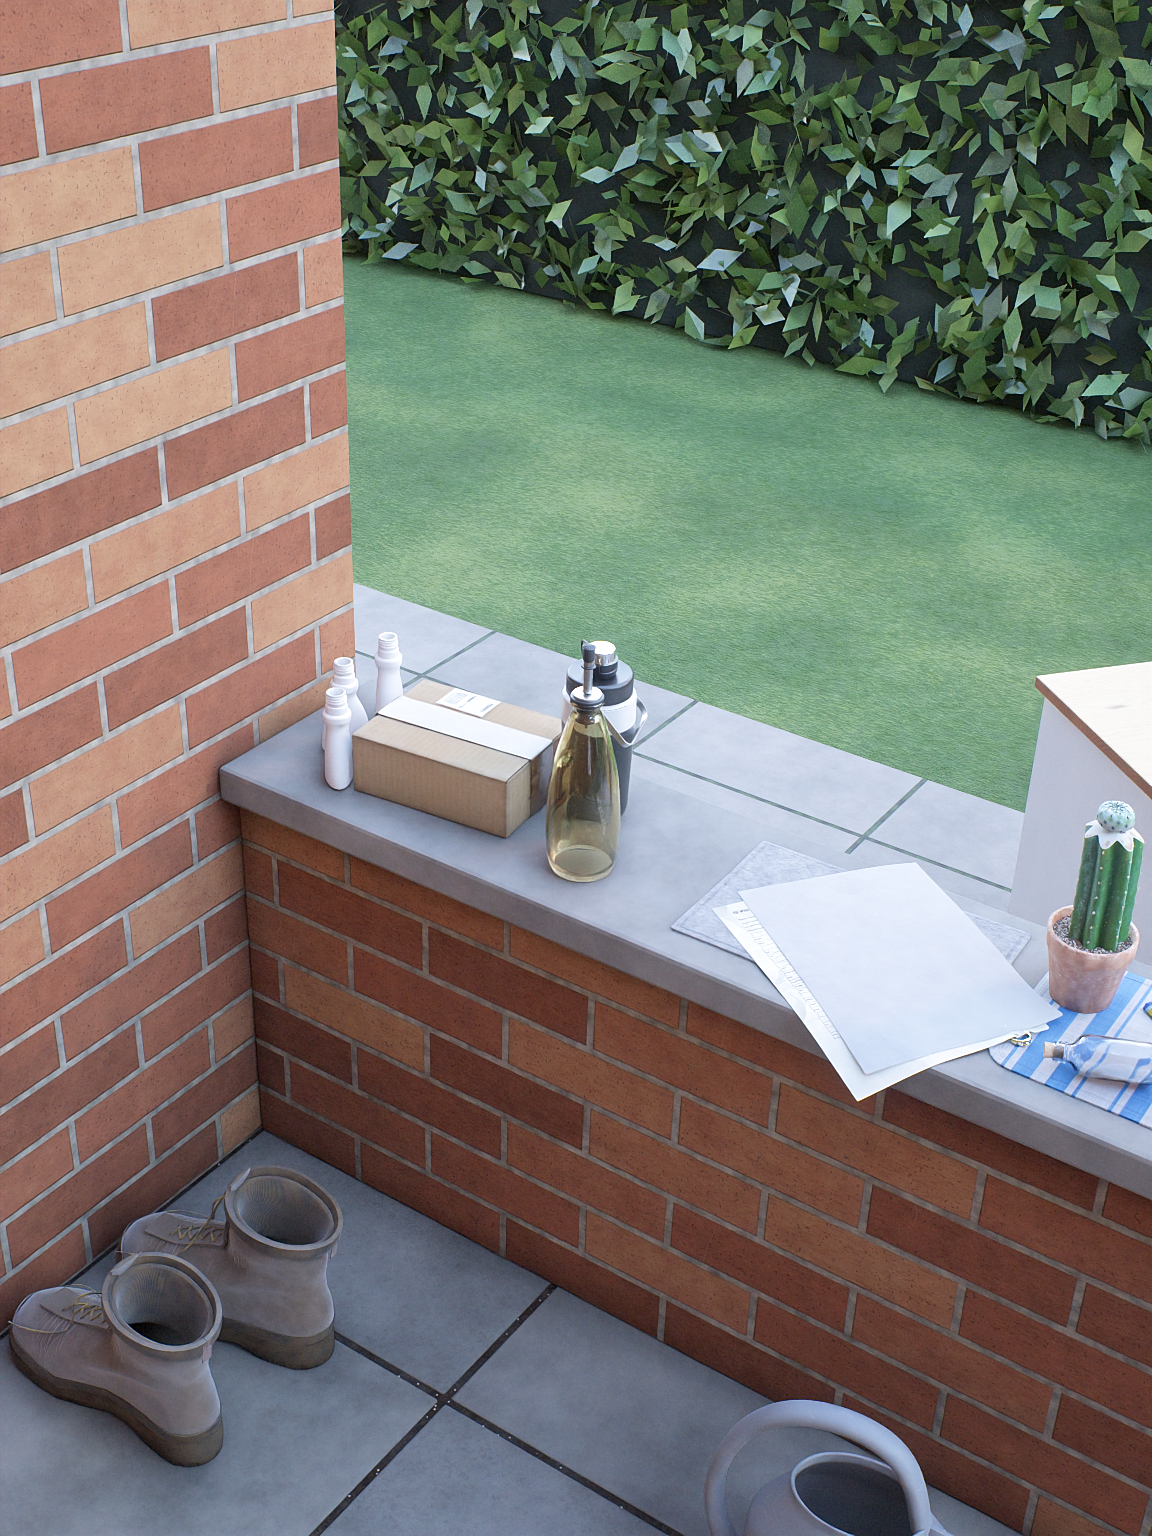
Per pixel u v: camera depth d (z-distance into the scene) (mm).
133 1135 2317
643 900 2020
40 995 2102
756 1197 2049
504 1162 2271
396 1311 2272
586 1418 2145
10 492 1845
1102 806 1787
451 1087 2270
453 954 2170
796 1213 2024
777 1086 1964
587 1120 2155
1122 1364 1853
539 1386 2182
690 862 2083
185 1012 2326
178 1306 2064
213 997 2363
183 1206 2411
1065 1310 1866
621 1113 2117
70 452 1893
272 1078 2473
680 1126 2072
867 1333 2037
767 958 1933
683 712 3528
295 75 1988
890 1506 1910
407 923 2193
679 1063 2033
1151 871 2265
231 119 1933
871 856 3135
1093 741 2337
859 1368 2066
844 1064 1814
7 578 1876
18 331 1793
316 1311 2159
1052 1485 1973
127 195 1851
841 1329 2058
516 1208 2294
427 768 2121
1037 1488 1987
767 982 1904
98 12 1755
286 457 2163
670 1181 2117
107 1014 2206
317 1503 2040
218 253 1976
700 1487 2071
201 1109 2415
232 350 2037
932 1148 1879
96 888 2123
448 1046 2242
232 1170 2469
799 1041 1880
